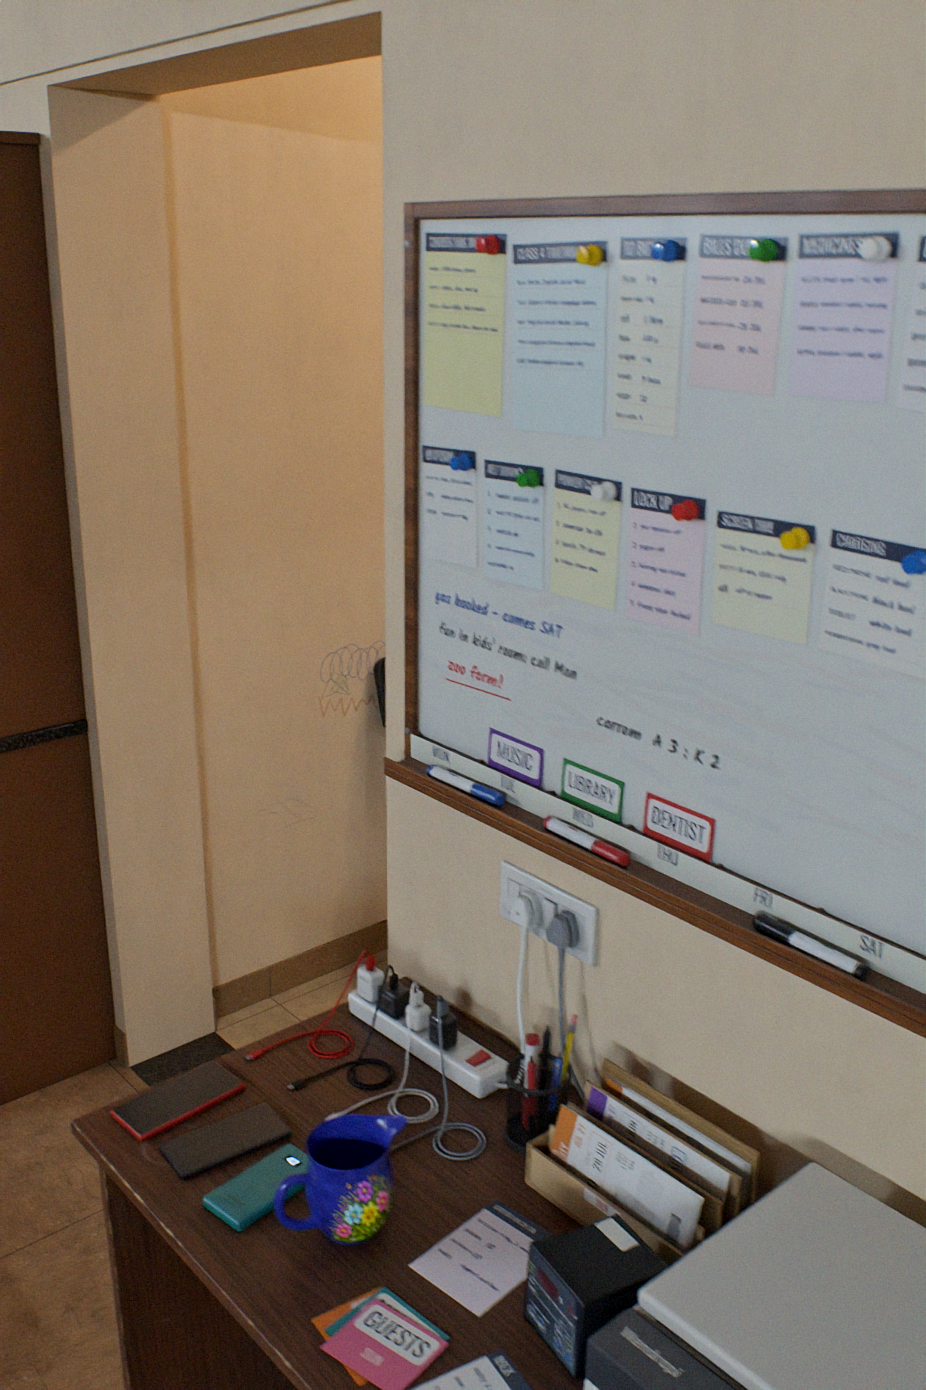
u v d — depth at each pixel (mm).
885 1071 1314
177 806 2861
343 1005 1884
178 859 2901
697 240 1261
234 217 2630
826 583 1231
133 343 2505
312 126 2693
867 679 1220
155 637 2712
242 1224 1436
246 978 3181
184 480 2716
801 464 1225
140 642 2691
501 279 1479
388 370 1693
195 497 2744
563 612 1519
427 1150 1579
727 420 1280
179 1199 1488
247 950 3170
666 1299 1145
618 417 1388
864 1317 1125
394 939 1974
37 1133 2727
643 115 1292
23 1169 2617
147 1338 1774
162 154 2441
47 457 2502
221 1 1783
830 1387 1052
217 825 3010
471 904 1803
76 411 2465
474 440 1575
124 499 2581
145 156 2419
